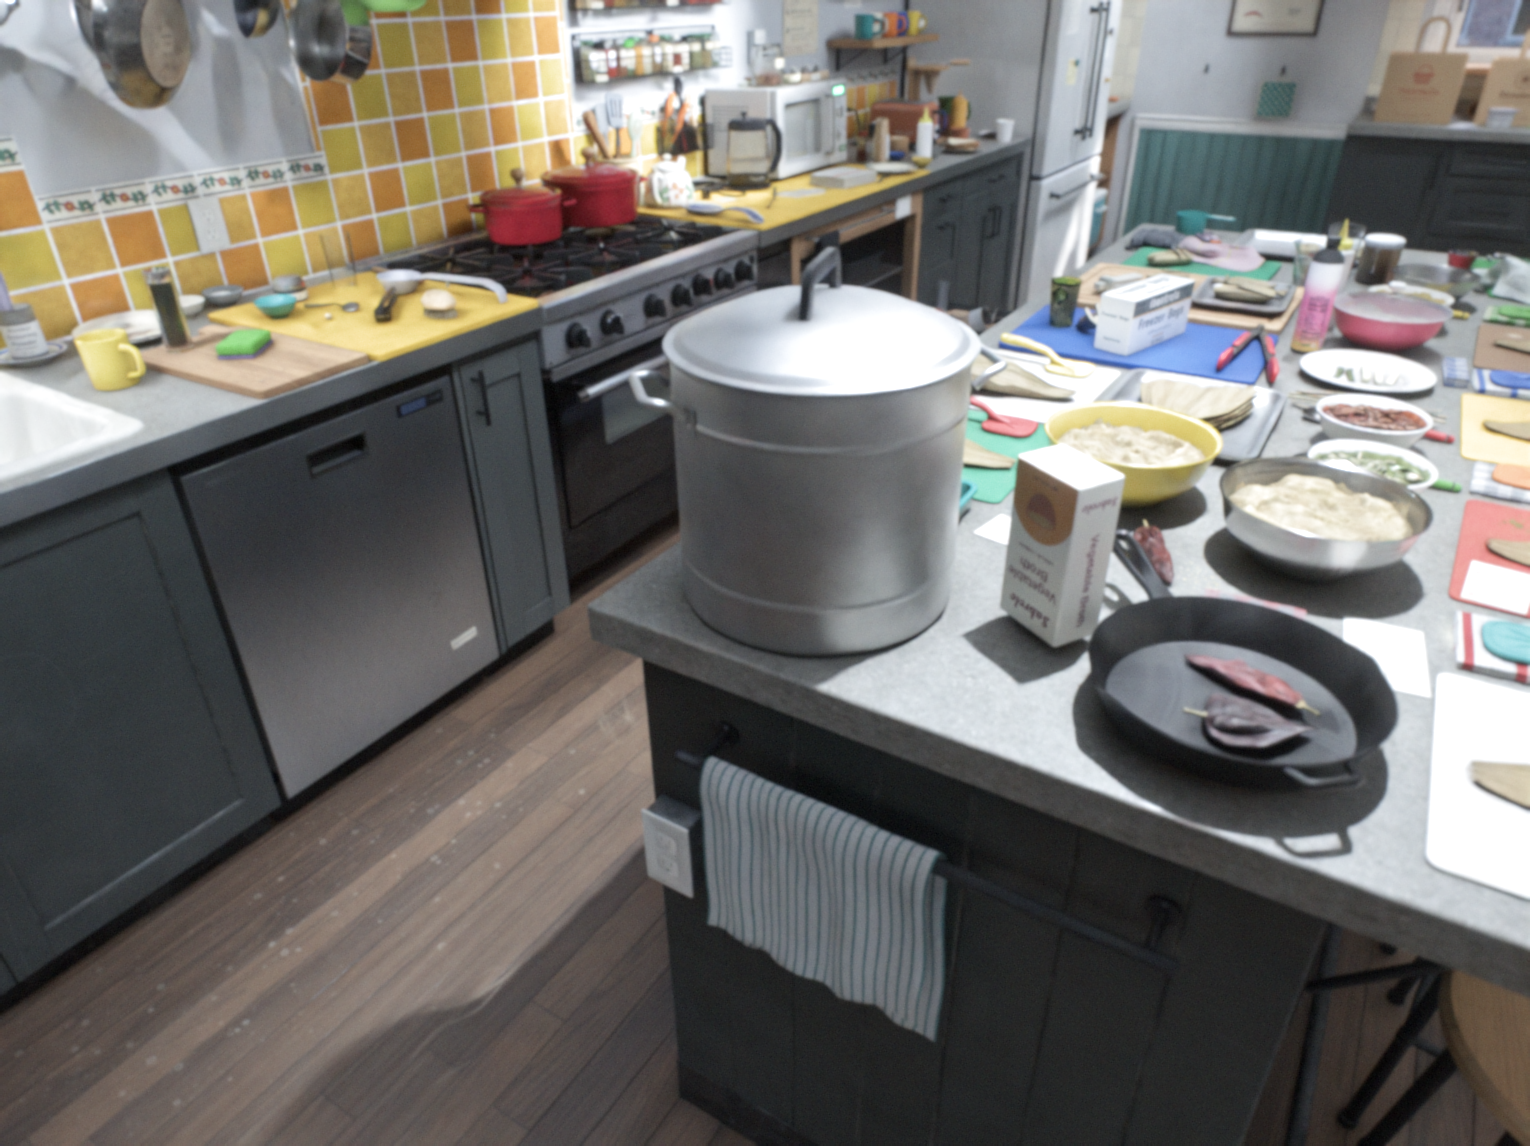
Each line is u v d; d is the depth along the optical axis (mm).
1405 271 2193
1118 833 888
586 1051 1699
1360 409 1492
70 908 1755
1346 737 914
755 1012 1401
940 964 1077
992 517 1326
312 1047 1711
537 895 1991
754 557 1007
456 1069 1673
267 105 2346
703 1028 1497
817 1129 1448
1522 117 4761
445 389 2150
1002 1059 1161
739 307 1018
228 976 1835
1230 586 1170
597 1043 1712
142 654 1746
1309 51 5439
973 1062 1191
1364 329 1838
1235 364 1800
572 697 2542
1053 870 994
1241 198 5902
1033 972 1071
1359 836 829
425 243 2803
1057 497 982
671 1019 1750
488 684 2593
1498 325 2024
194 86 2201
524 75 2942
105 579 1660
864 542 985
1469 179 4817
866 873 1026
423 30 2625
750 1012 1408
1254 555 1169
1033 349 1821
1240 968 924
